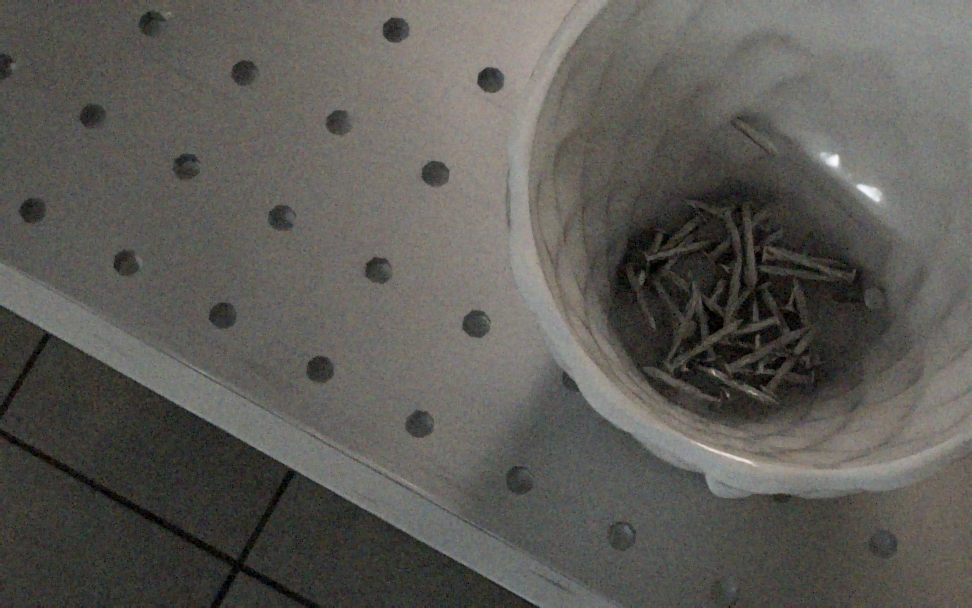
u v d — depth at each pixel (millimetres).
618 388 553
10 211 792
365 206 791
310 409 771
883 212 691
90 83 805
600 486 762
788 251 729
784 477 546
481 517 760
